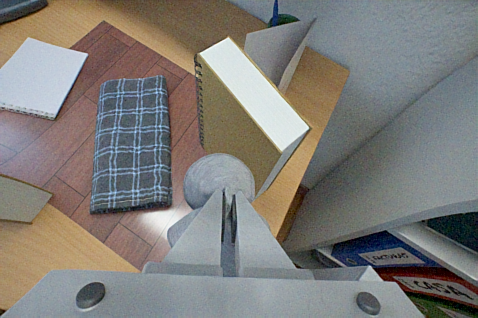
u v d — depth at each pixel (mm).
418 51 502
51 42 520
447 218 455
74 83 491
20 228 388
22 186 351
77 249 386
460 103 419
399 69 548
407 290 635
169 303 63
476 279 434
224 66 280
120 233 402
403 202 420
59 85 478
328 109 551
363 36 537
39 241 384
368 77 603
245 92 271
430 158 409
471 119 378
